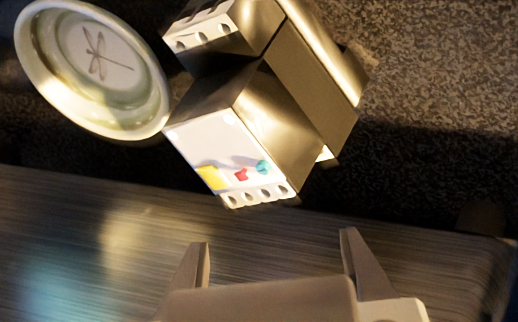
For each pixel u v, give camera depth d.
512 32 0.430
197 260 0.287
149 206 0.559
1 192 0.606
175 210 0.550
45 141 0.654
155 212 0.554
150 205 0.559
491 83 0.455
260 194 0.445
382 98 0.492
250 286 0.162
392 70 0.476
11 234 0.575
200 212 0.544
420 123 0.492
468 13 0.433
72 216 0.571
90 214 0.568
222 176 0.446
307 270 0.492
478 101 0.466
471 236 0.479
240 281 0.499
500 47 0.438
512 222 0.514
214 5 0.439
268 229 0.520
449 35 0.446
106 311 0.510
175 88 0.556
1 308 0.533
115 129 0.573
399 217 0.551
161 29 0.527
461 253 0.473
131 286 0.518
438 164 0.508
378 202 0.550
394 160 0.520
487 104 0.465
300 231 0.512
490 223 0.503
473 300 0.452
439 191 0.522
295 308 0.152
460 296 0.455
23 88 0.622
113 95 0.570
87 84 0.573
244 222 0.529
